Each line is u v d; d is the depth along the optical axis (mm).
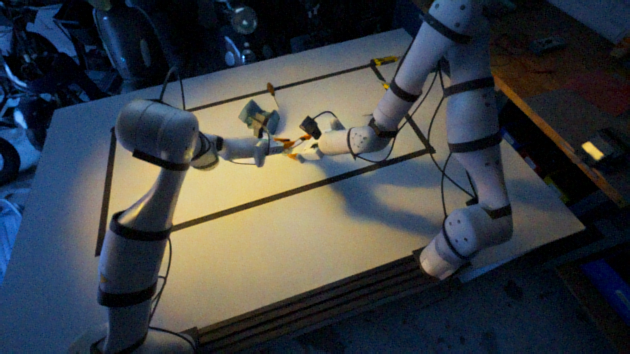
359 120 1210
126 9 1853
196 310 825
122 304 435
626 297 1324
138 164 1138
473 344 1506
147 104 426
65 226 999
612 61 1396
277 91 1340
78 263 922
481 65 524
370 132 676
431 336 1536
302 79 1379
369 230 934
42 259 936
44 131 2073
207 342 750
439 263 716
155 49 2024
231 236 947
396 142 1134
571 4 1619
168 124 417
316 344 1542
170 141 418
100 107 1340
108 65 2627
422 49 528
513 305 1599
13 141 2513
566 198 1305
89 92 2268
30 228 1002
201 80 1414
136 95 1375
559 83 1329
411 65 554
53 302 858
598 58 1414
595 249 1267
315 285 847
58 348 789
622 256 1522
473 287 1661
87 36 2371
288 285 851
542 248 1765
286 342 1554
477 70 525
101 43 2491
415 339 1532
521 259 1735
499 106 1470
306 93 1322
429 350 1501
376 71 1384
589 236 1792
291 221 966
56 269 915
